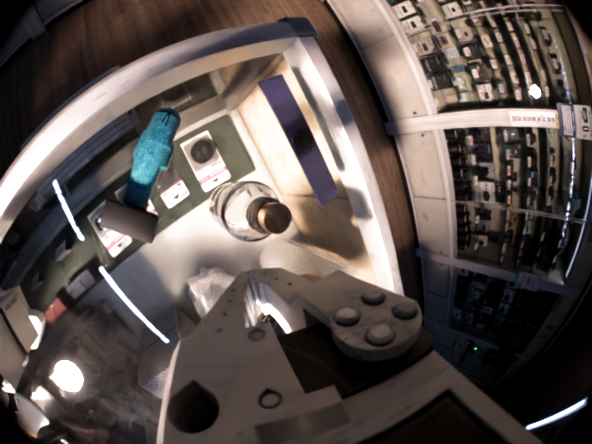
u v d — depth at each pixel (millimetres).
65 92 459
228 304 78
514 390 1404
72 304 285
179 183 424
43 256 235
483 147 1227
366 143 1558
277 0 973
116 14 456
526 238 1069
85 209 307
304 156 221
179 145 413
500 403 1639
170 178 414
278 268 107
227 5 821
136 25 575
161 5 602
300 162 220
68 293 280
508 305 1418
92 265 320
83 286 291
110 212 107
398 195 1865
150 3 553
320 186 237
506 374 1442
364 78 1482
